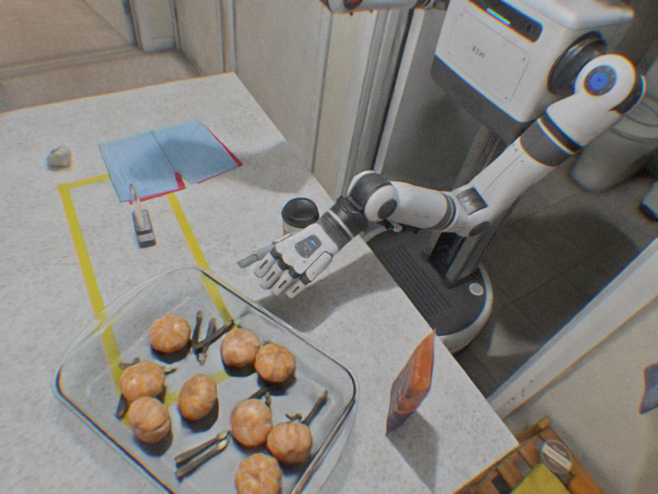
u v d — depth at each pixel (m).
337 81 1.410
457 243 1.490
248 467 0.542
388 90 1.360
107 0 2.704
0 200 0.815
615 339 0.878
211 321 0.700
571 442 1.077
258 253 0.673
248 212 0.878
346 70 1.347
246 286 0.767
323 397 0.644
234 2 1.861
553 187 2.398
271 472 0.544
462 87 0.935
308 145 1.703
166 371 0.642
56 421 0.589
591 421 1.001
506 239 2.092
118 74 2.548
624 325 0.851
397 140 1.487
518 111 0.835
